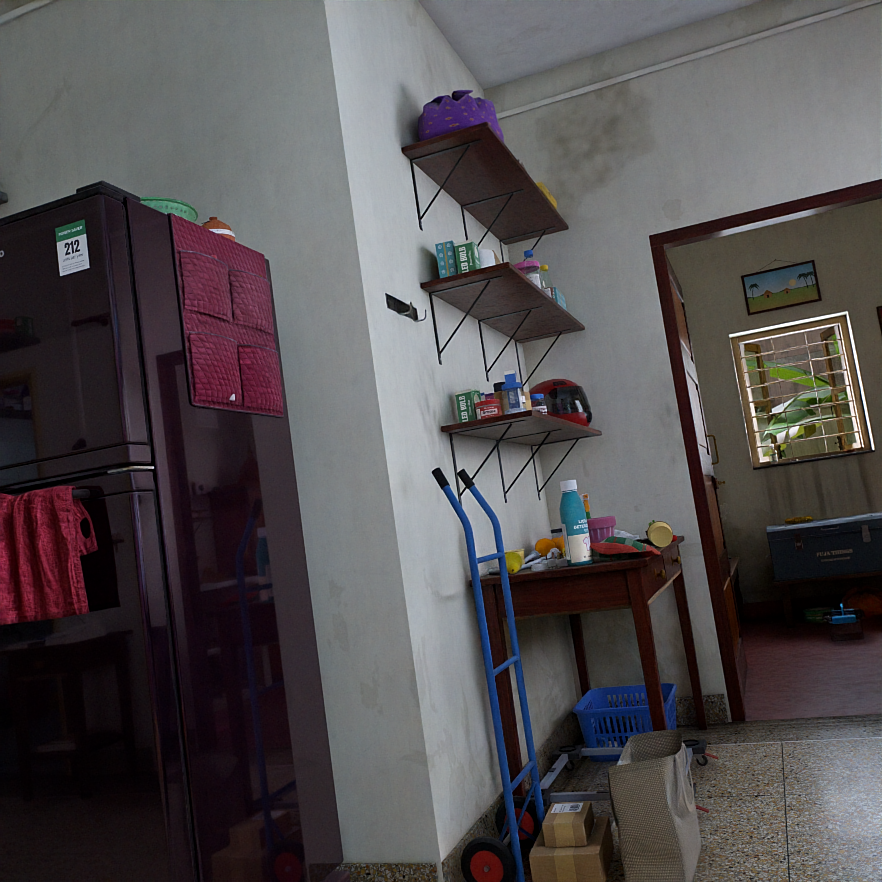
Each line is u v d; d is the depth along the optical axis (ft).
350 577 7.693
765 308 20.682
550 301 10.597
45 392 5.759
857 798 8.398
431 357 9.171
